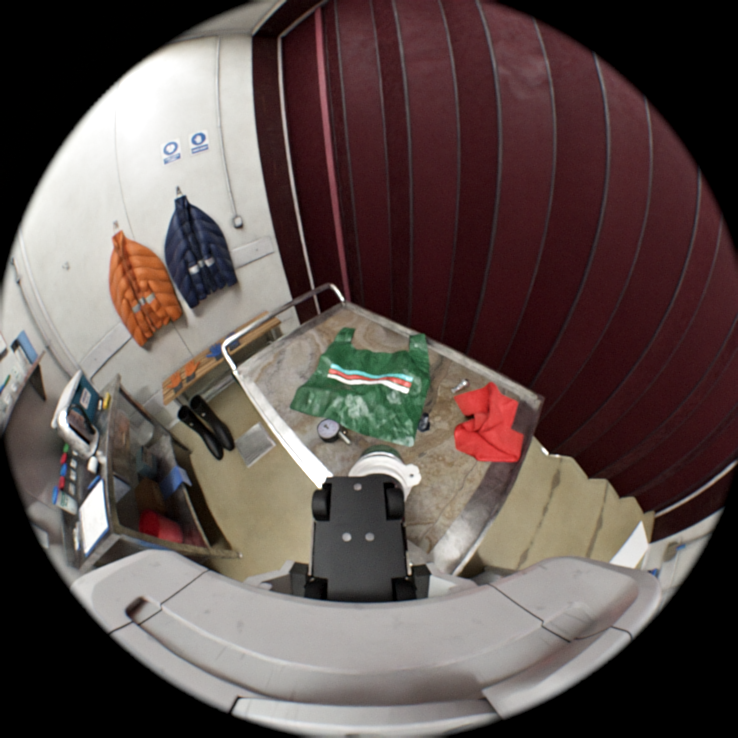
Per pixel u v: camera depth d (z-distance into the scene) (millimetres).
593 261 483
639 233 274
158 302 979
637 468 561
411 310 1374
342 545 90
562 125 238
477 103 374
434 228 963
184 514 698
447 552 294
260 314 1799
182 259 982
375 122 709
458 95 397
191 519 689
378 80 479
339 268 1744
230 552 725
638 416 535
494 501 352
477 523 326
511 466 400
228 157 880
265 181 1222
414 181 818
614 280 466
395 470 329
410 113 548
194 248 1021
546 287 742
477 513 342
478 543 283
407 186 864
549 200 520
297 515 1025
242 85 455
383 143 803
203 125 546
